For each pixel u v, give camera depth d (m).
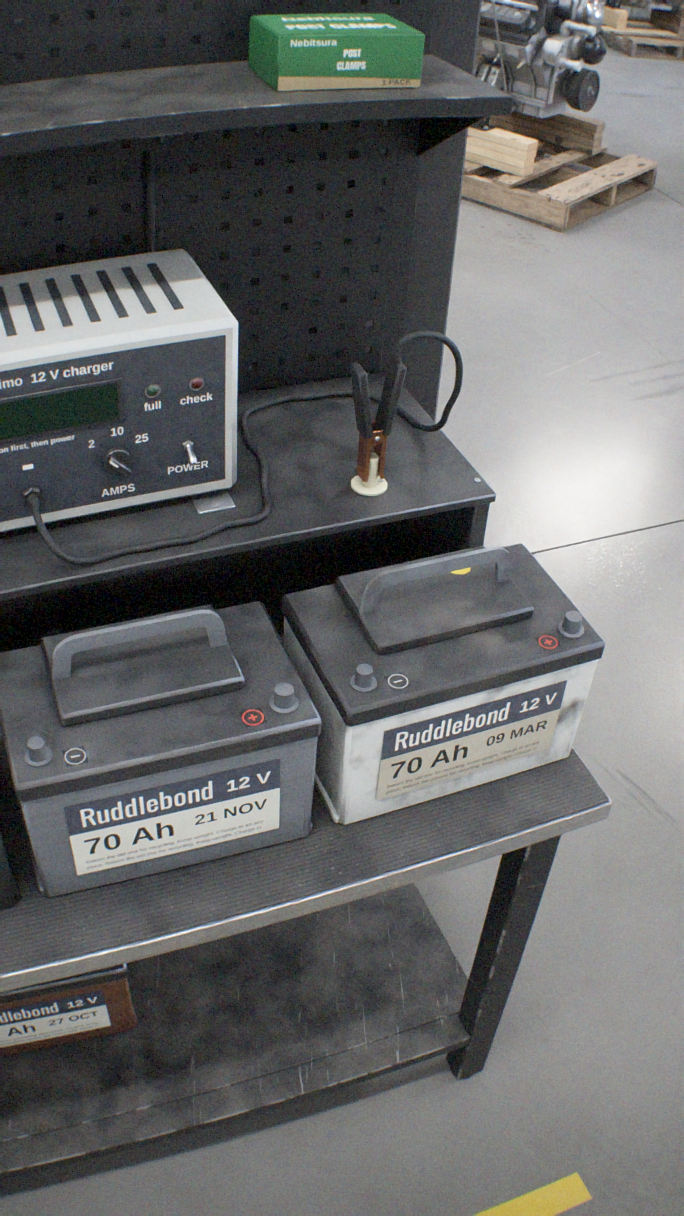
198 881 1.068
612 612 2.524
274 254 1.298
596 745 2.203
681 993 1.760
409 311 1.462
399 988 1.579
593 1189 1.477
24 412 1.053
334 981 1.582
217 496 1.212
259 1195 1.451
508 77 4.433
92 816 0.981
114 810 0.986
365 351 1.475
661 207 4.713
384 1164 1.505
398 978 1.593
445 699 1.066
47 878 1.013
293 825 1.098
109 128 0.941
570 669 1.121
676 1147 1.532
